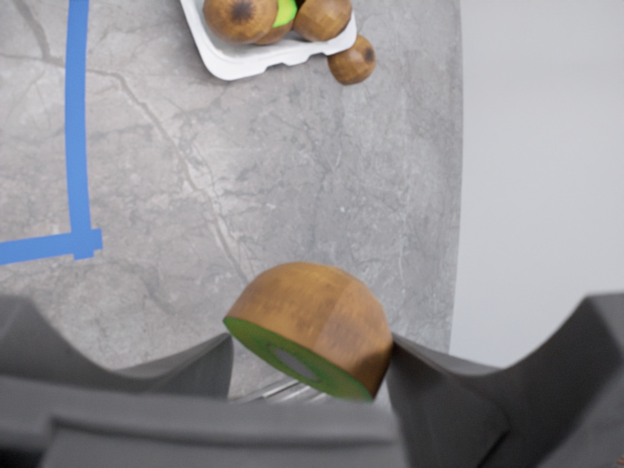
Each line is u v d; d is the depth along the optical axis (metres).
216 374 0.124
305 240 0.423
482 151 0.610
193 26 0.277
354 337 0.112
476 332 0.654
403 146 0.519
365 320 0.116
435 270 0.617
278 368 0.153
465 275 0.659
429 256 0.598
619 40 0.429
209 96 0.327
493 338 0.632
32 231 0.247
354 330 0.113
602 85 0.460
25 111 0.232
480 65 0.588
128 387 0.067
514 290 0.598
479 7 0.568
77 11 0.242
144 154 0.297
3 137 0.224
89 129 0.265
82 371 0.053
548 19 0.495
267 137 0.374
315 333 0.110
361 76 0.412
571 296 0.532
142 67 0.284
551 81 0.512
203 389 0.110
